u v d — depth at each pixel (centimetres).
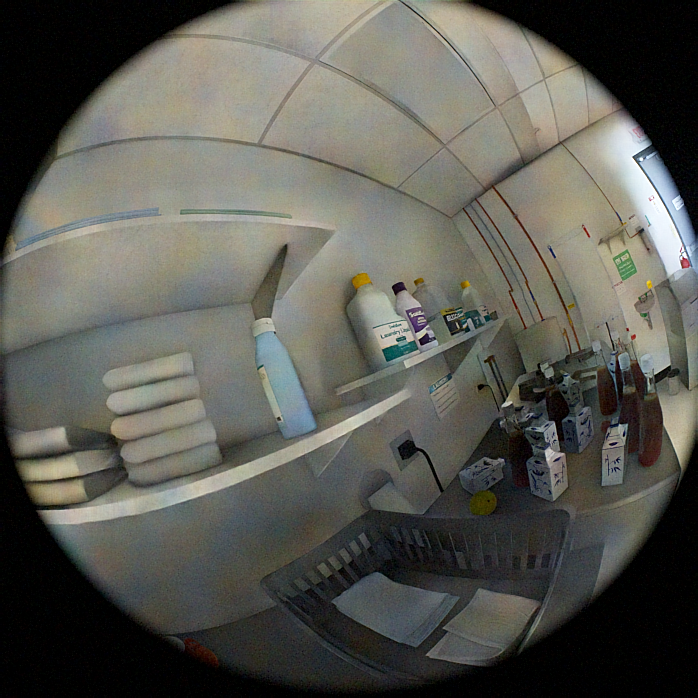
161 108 44.3
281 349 36.3
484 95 84.4
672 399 55.9
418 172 163.2
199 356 53.0
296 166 109.9
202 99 53.3
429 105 96.7
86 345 33.3
